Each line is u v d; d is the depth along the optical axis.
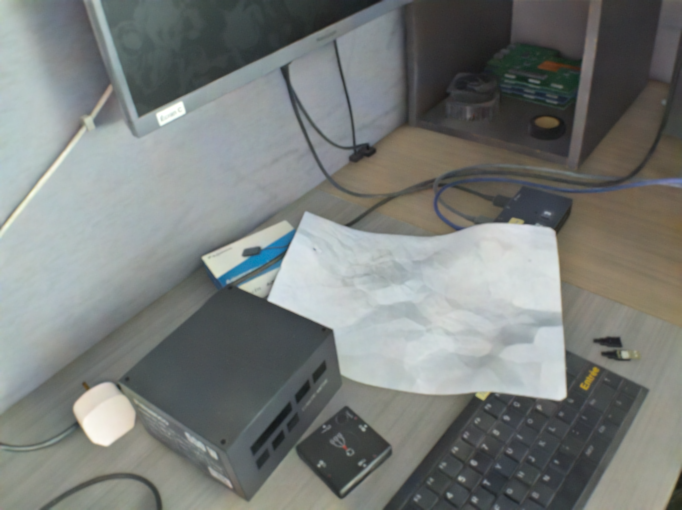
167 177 0.672
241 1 0.549
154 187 0.663
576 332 0.610
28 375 0.611
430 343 0.616
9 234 0.543
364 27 0.861
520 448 0.492
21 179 0.535
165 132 0.649
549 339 0.581
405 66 0.982
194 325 0.554
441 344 0.614
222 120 0.708
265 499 0.496
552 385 0.536
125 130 0.608
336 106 0.873
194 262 0.753
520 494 0.459
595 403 0.518
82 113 0.562
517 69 1.042
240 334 0.538
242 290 0.587
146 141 0.633
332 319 0.659
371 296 0.683
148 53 0.491
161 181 0.667
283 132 0.801
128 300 0.689
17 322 0.581
